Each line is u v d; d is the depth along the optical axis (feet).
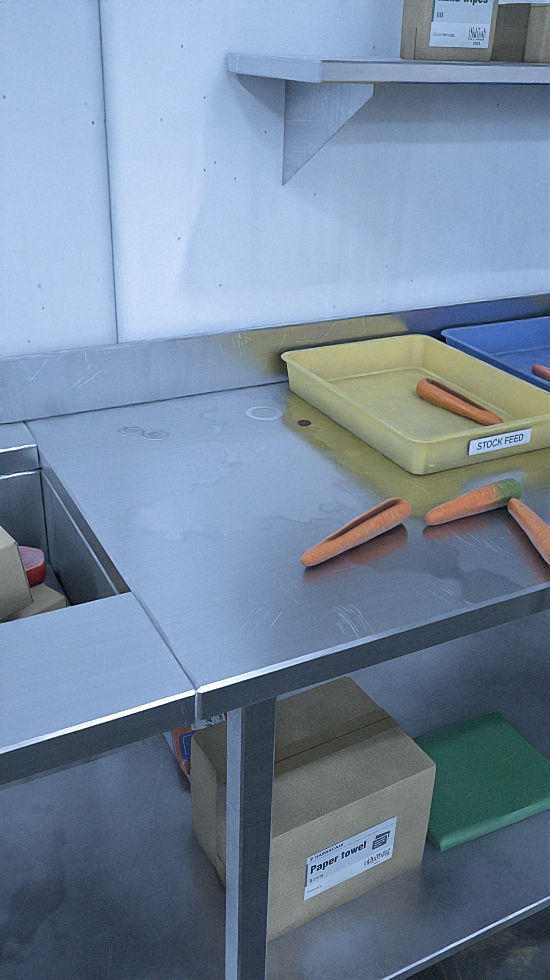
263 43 4.179
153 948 4.205
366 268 4.982
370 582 3.170
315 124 4.114
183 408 4.579
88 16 3.788
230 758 3.092
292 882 4.122
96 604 2.998
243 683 2.695
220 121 4.244
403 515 3.477
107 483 3.798
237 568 3.226
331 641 2.854
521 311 5.569
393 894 4.510
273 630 2.897
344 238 4.834
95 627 2.882
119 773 5.186
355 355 5.013
